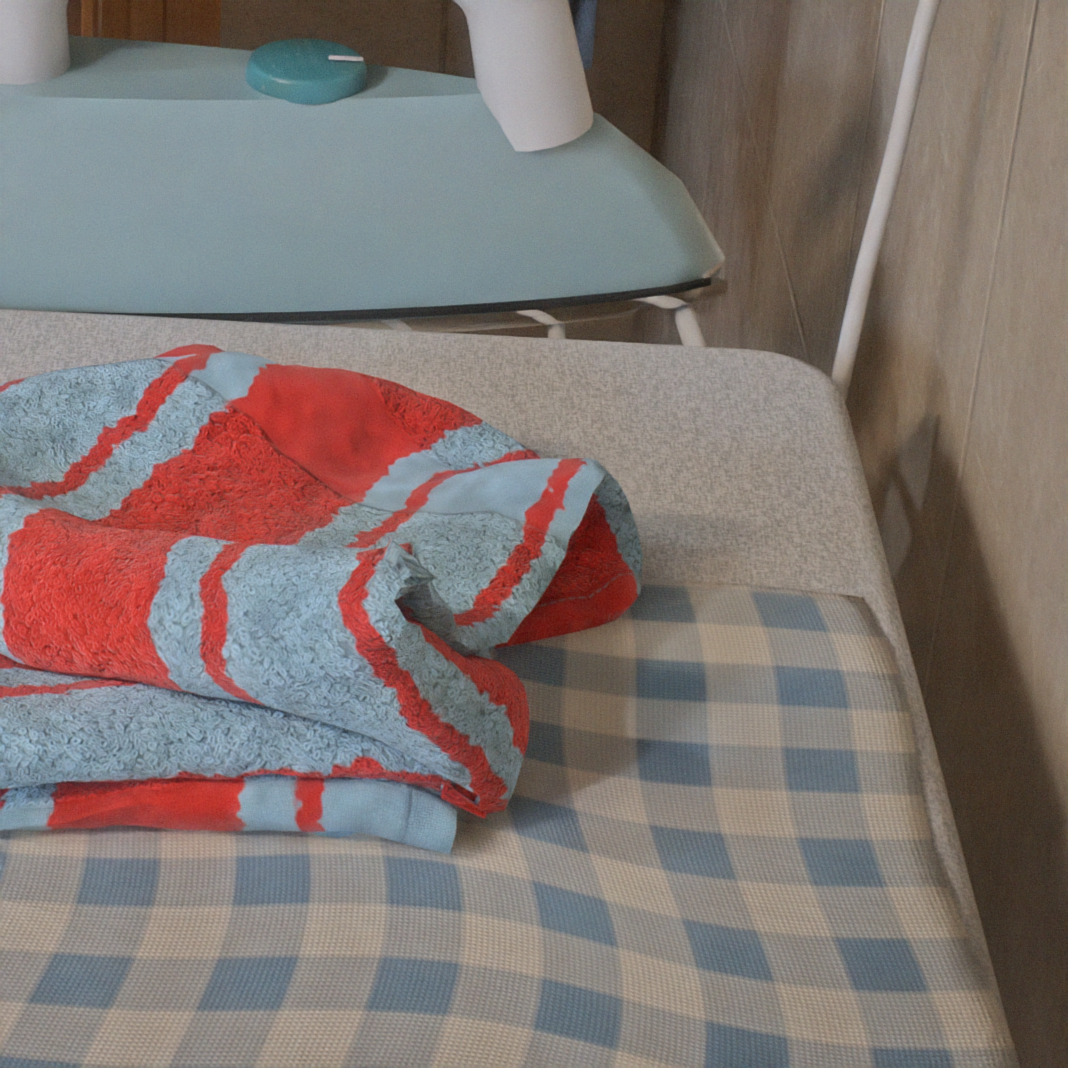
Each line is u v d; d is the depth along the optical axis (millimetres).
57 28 957
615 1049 624
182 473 776
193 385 796
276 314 961
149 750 672
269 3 2036
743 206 1526
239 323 930
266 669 654
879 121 1122
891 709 745
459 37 2042
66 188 940
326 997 635
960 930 665
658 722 736
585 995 639
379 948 651
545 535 756
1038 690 811
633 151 976
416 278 962
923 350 1007
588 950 653
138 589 678
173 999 633
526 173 962
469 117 959
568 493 768
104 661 683
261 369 803
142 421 789
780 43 1417
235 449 787
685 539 820
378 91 962
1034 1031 794
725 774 716
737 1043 627
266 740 675
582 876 678
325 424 802
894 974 650
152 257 947
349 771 676
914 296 1030
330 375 809
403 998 636
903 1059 624
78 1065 612
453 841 688
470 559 744
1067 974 762
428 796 681
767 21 1470
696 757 723
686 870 681
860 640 774
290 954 648
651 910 667
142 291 951
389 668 648
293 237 950
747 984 645
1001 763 852
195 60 980
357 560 657
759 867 683
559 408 887
